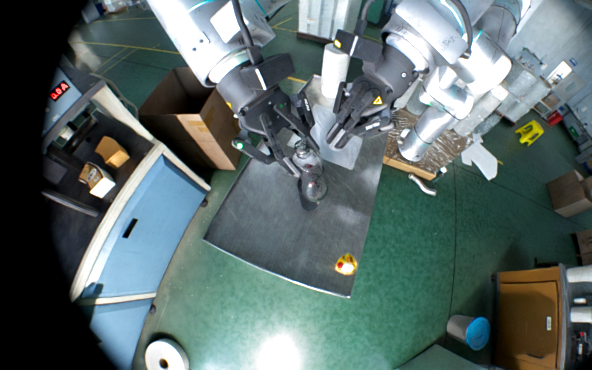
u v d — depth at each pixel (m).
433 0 0.159
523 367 0.646
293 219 0.629
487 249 1.623
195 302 0.886
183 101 1.231
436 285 1.344
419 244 1.519
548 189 2.500
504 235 1.764
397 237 1.515
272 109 0.227
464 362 0.733
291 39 2.971
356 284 1.247
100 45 2.000
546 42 4.127
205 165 1.371
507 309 1.075
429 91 0.584
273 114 0.229
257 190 0.650
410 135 0.838
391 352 1.001
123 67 1.796
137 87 1.665
